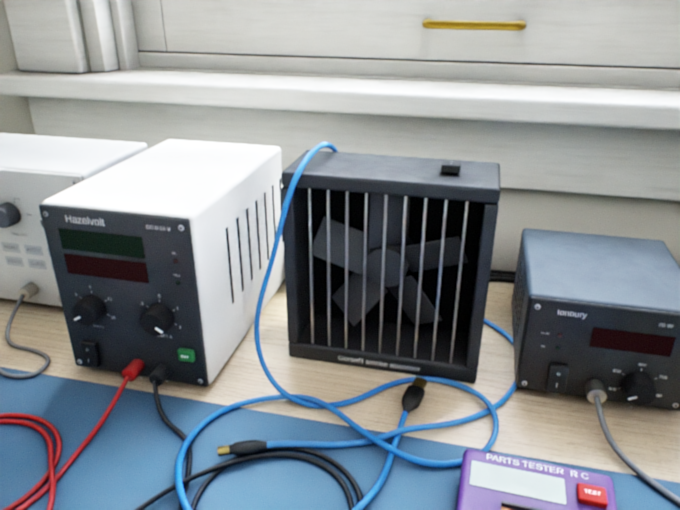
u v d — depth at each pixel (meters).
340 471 0.399
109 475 0.395
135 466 0.402
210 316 0.459
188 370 0.469
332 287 0.542
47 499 0.377
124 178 0.487
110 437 0.428
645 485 0.388
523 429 0.439
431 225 0.493
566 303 0.432
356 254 0.487
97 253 0.440
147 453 0.413
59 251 0.448
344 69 0.694
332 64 0.695
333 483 0.389
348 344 0.512
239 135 0.682
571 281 0.457
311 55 0.699
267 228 0.566
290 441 0.412
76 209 0.428
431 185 0.424
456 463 0.400
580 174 0.609
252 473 0.397
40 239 0.555
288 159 0.680
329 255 0.471
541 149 0.608
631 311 0.422
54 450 0.416
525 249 0.514
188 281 0.431
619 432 0.436
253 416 0.448
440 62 0.666
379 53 0.679
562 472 0.367
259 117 0.667
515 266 0.684
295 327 0.506
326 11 0.674
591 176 0.607
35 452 0.414
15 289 0.591
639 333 0.427
